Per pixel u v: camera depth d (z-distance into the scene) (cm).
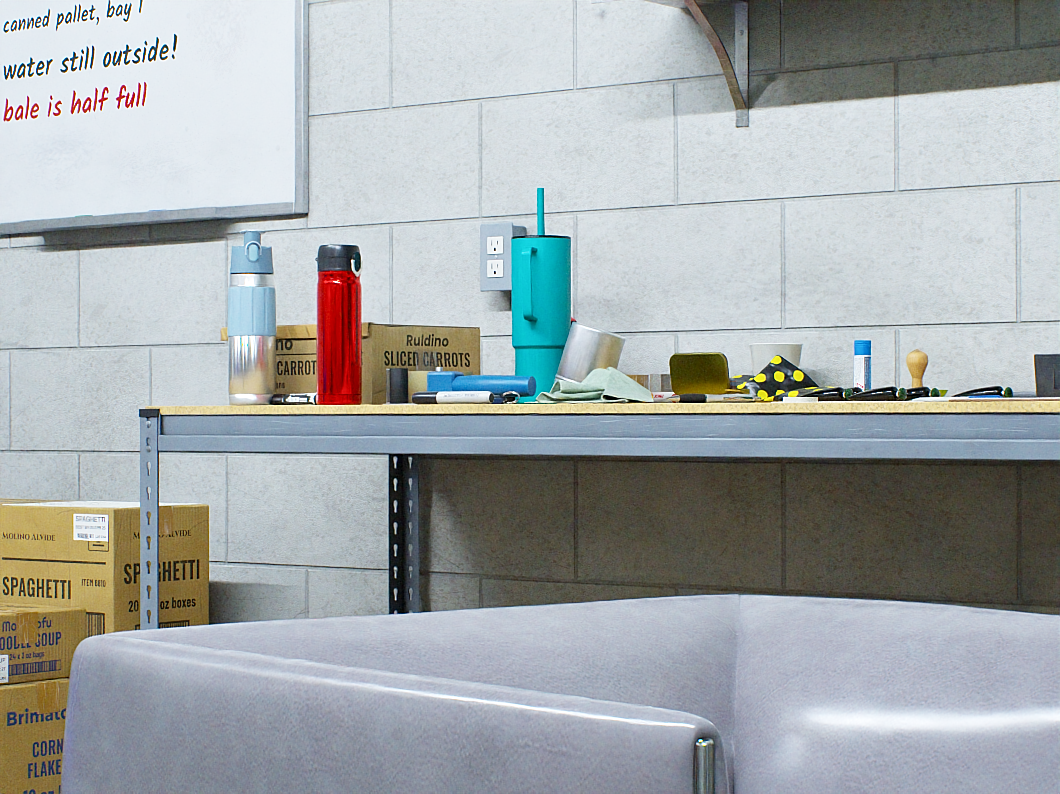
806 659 210.0
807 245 395.6
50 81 502.6
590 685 204.1
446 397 363.0
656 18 413.5
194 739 173.5
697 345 408.3
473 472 436.8
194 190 477.5
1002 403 304.2
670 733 137.3
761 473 400.6
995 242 375.5
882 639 206.6
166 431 393.1
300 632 196.3
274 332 393.7
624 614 216.6
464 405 355.7
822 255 393.9
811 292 395.1
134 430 488.8
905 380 384.8
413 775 153.9
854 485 390.2
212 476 475.7
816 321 394.5
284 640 194.4
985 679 195.5
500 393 372.8
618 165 418.1
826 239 393.5
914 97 384.0
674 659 213.1
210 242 476.4
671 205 411.5
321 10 459.2
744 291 402.8
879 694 200.8
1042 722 189.3
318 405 372.9
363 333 387.6
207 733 172.2
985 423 306.0
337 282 377.6
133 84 487.9
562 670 203.9
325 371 377.9
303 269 461.6
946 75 380.7
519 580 430.5
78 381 498.7
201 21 476.6
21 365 509.1
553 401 351.4
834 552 392.3
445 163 441.0
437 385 379.1
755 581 401.2
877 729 198.5
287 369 399.4
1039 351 371.0
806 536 395.4
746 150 402.6
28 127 506.6
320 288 378.7
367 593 451.7
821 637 211.8
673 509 411.0
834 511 392.3
